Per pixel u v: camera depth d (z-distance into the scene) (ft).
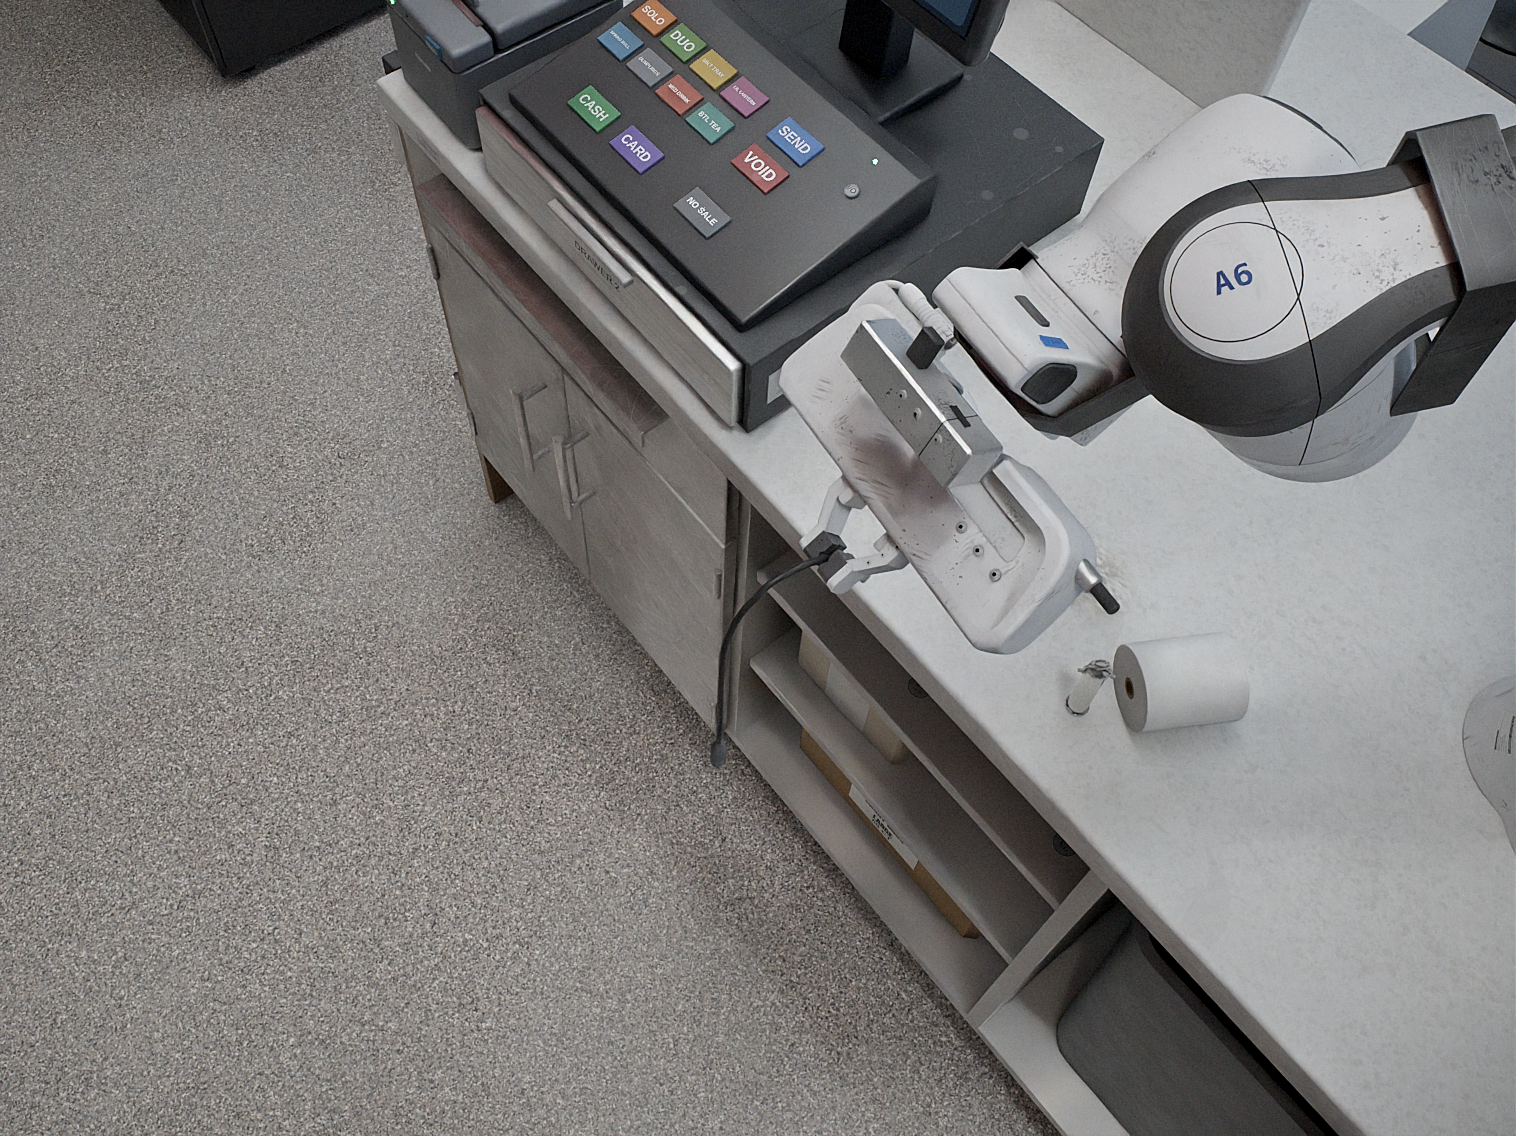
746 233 3.816
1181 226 1.791
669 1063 5.699
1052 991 5.388
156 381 7.556
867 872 5.635
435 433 7.378
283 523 7.076
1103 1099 5.117
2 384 7.541
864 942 5.963
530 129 4.147
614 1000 5.832
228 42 8.508
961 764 4.346
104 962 5.907
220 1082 5.654
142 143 8.530
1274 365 1.686
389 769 6.373
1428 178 1.665
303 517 7.096
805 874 6.120
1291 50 4.852
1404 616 3.665
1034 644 3.617
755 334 3.732
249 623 6.771
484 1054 5.715
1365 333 1.661
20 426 7.393
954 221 3.947
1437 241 1.639
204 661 6.662
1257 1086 3.795
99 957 5.919
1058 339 2.076
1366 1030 3.108
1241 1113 4.016
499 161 4.305
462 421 7.420
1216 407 1.752
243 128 8.603
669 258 3.855
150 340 7.707
